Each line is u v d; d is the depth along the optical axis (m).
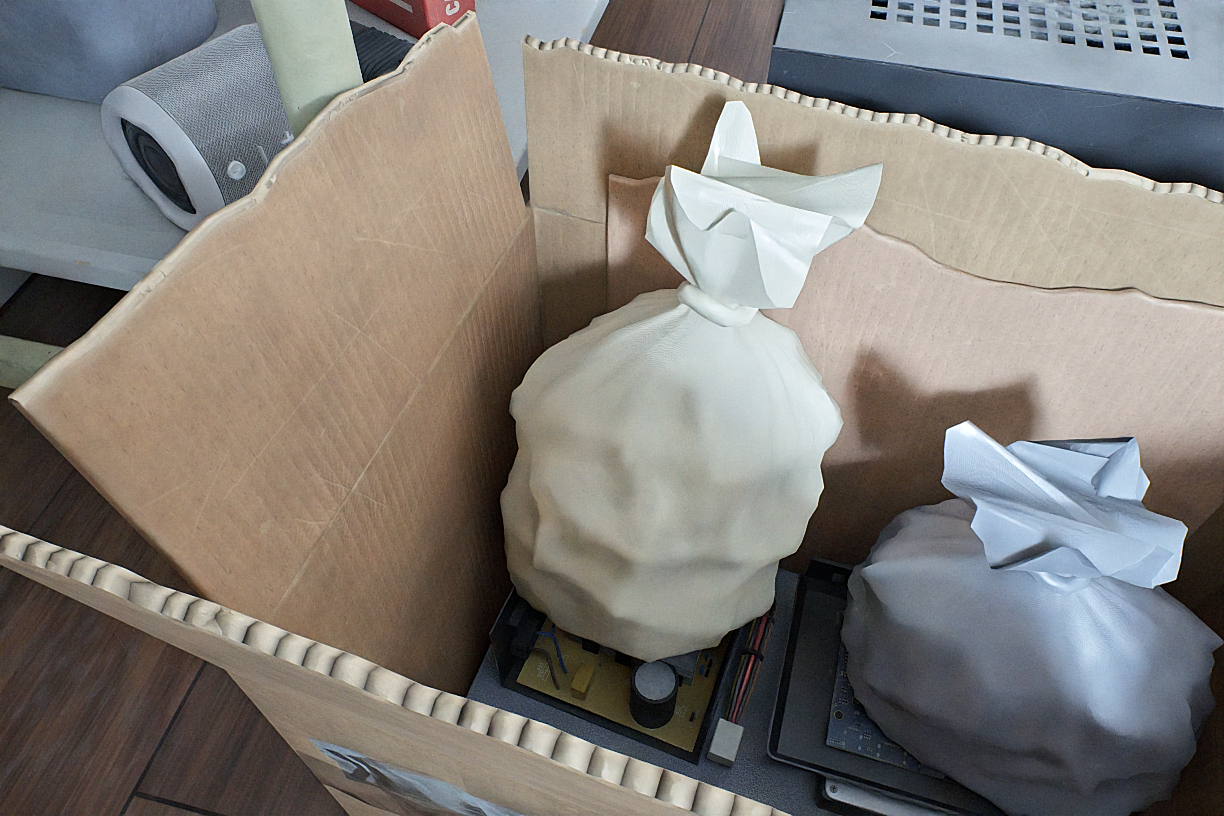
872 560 0.472
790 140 0.408
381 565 0.423
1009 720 0.440
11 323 0.858
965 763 0.490
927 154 0.390
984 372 0.460
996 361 0.452
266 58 0.491
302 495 0.343
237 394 0.301
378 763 0.340
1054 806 0.478
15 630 0.666
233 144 0.476
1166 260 0.388
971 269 0.424
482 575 0.584
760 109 0.402
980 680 0.434
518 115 0.600
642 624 0.475
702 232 0.357
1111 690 0.416
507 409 0.539
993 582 0.430
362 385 0.367
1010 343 0.441
